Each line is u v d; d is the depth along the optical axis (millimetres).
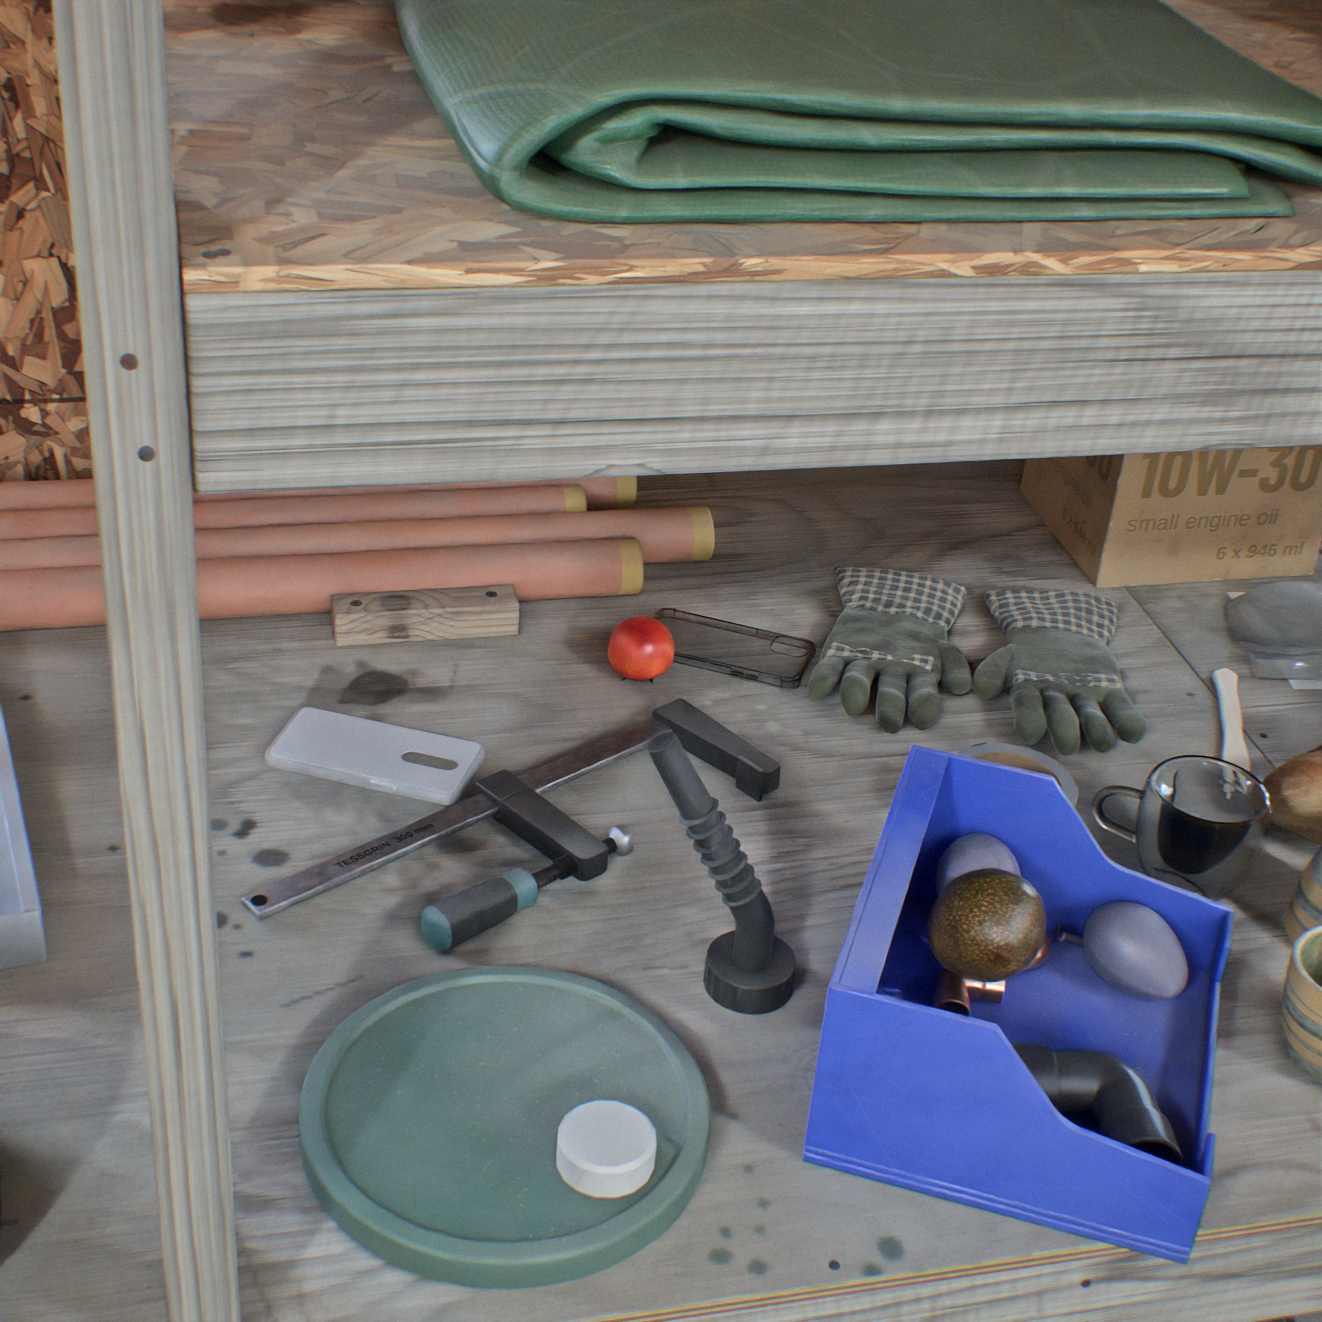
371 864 1454
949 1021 1168
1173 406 919
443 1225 1163
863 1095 1216
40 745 1571
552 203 837
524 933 1424
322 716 1615
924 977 1394
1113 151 909
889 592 1825
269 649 1712
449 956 1397
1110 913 1380
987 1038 1167
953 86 877
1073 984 1400
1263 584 1939
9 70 1715
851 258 841
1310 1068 1339
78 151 737
